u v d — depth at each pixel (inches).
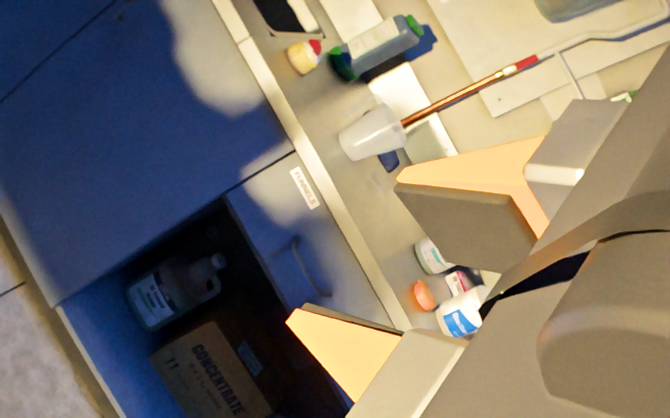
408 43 71.27
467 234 4.88
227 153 60.96
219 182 62.14
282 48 61.43
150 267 87.12
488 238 4.76
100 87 60.23
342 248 62.63
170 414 81.35
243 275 93.31
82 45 58.78
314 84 65.13
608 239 2.25
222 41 56.95
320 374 96.86
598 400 2.49
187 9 56.16
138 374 78.80
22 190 65.76
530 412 2.72
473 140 81.61
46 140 63.19
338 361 4.15
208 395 82.01
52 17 57.98
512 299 3.06
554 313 2.29
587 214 3.11
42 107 61.87
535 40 75.05
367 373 3.95
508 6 73.98
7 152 64.37
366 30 71.19
